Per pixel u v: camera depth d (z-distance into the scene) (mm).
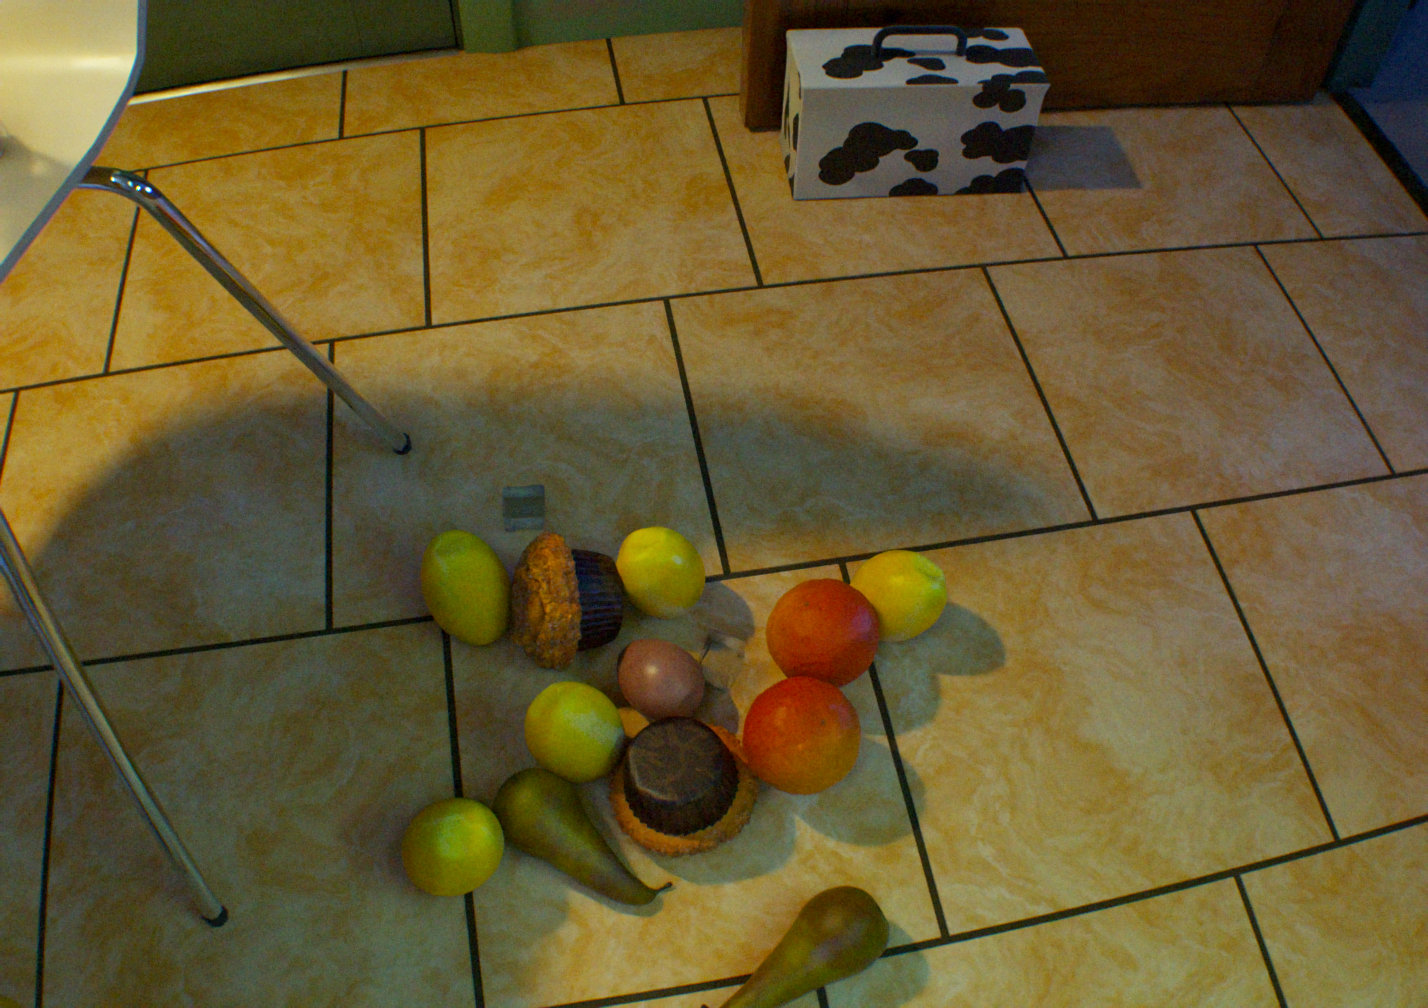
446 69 1408
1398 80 1490
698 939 822
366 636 955
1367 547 1030
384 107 1362
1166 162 1342
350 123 1344
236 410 1089
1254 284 1226
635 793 815
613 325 1159
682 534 1020
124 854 837
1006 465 1072
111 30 660
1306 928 826
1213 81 1377
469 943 816
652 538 915
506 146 1319
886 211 1268
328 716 912
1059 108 1393
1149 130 1377
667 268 1207
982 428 1096
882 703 935
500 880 842
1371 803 884
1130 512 1046
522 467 1057
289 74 1400
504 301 1176
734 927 827
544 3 1391
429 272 1200
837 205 1271
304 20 1350
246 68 1385
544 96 1376
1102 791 892
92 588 972
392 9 1364
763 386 1118
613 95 1379
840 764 824
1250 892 843
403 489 1040
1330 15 1311
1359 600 996
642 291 1187
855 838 868
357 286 1185
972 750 911
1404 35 1565
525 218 1248
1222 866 856
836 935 767
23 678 918
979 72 1177
